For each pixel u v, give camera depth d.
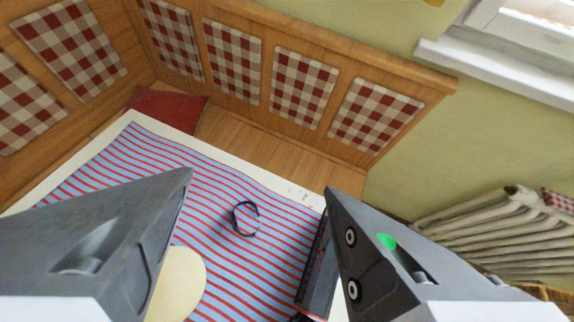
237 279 0.406
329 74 0.649
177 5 0.705
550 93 0.487
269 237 0.453
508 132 0.628
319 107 0.768
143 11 0.756
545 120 0.565
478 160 0.742
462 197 0.914
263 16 0.602
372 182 1.096
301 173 0.920
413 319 0.051
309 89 0.724
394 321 0.056
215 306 0.380
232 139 0.963
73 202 0.057
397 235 0.077
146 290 0.062
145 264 0.057
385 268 0.063
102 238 0.050
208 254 0.421
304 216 0.485
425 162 0.847
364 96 0.659
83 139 0.867
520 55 0.543
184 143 0.543
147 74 1.020
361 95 0.660
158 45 0.861
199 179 0.498
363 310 0.070
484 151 0.706
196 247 0.425
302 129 0.934
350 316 0.074
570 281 1.061
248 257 0.428
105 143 0.514
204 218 0.455
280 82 0.752
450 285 0.057
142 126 0.553
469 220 0.823
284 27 0.601
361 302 0.071
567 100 0.484
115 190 0.066
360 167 0.974
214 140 0.947
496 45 0.547
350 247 0.080
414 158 0.854
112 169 0.483
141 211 0.059
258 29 0.654
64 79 0.708
